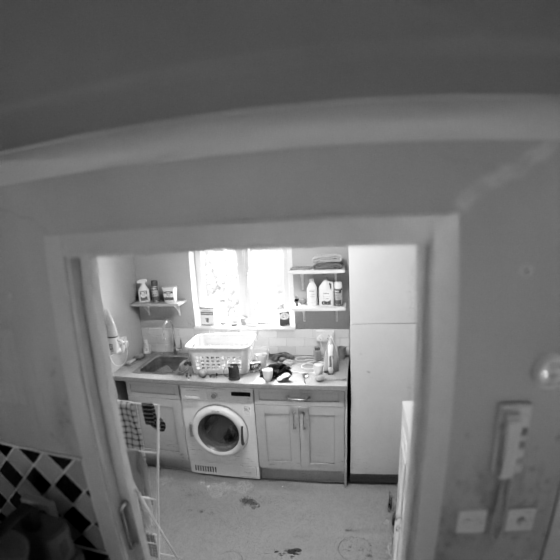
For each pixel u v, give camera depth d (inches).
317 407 116.26
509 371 38.21
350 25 18.83
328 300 127.77
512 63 23.32
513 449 36.82
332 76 27.21
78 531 54.00
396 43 21.14
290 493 118.37
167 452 129.70
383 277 106.91
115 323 132.29
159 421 75.83
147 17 16.61
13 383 51.44
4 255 48.01
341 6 16.76
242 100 32.55
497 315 37.59
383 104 34.10
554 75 24.89
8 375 51.39
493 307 37.55
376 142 36.99
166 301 139.71
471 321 38.22
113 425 51.36
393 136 36.52
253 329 139.19
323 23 18.58
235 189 40.66
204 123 37.96
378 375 111.67
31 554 46.13
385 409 112.95
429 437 40.40
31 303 48.29
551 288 36.05
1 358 51.14
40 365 49.72
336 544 95.92
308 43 21.14
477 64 24.02
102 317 50.04
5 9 13.64
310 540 98.13
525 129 33.81
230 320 147.09
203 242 41.60
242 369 124.08
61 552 45.75
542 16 16.32
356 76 27.28
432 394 39.58
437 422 39.96
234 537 100.61
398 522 69.43
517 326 37.35
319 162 38.60
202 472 129.28
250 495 118.36
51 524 47.67
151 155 41.42
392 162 37.25
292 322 142.50
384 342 109.78
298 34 19.87
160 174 41.94
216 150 40.05
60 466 51.98
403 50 22.19
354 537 97.80
